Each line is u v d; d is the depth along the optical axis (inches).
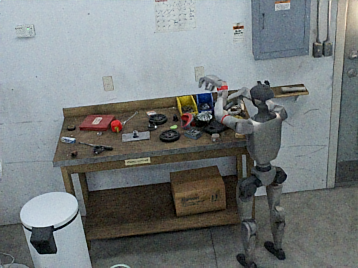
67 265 127.46
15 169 157.23
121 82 146.80
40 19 136.53
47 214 123.68
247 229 133.34
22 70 142.70
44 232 119.58
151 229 144.19
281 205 164.21
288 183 168.13
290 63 148.36
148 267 144.88
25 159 155.90
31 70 142.92
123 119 145.81
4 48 139.39
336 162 166.00
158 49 143.11
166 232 157.20
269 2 134.22
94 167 132.34
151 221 147.22
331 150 162.75
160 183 163.18
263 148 122.82
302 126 158.50
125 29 139.69
